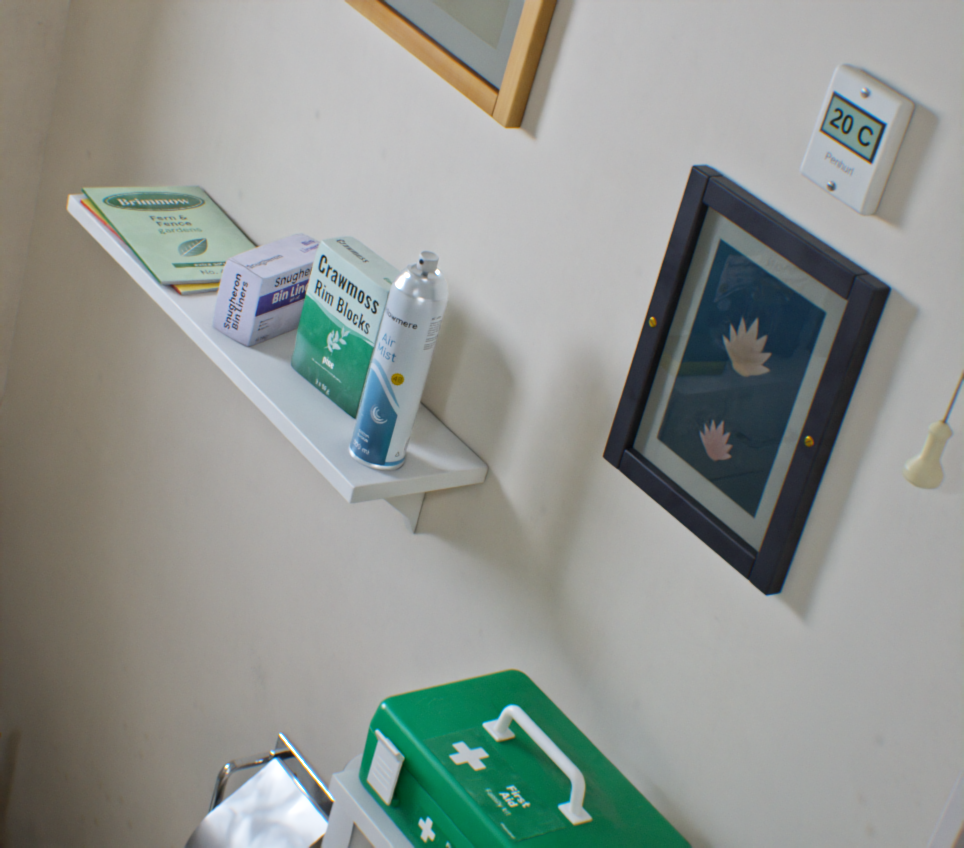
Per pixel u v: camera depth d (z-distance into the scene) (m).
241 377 2.038
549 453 1.926
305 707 2.293
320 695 2.267
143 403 2.506
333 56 2.131
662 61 1.761
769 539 1.693
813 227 1.648
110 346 2.556
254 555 2.344
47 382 2.695
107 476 2.594
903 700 1.624
